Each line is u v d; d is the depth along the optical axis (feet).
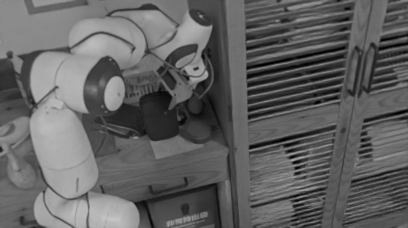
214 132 5.807
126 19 3.686
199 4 5.223
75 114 3.321
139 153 5.624
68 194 3.543
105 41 3.330
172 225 7.292
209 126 5.659
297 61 4.902
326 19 4.677
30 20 5.672
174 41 4.250
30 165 5.384
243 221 6.623
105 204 3.783
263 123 5.410
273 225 7.400
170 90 5.048
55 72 3.191
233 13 4.314
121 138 5.788
